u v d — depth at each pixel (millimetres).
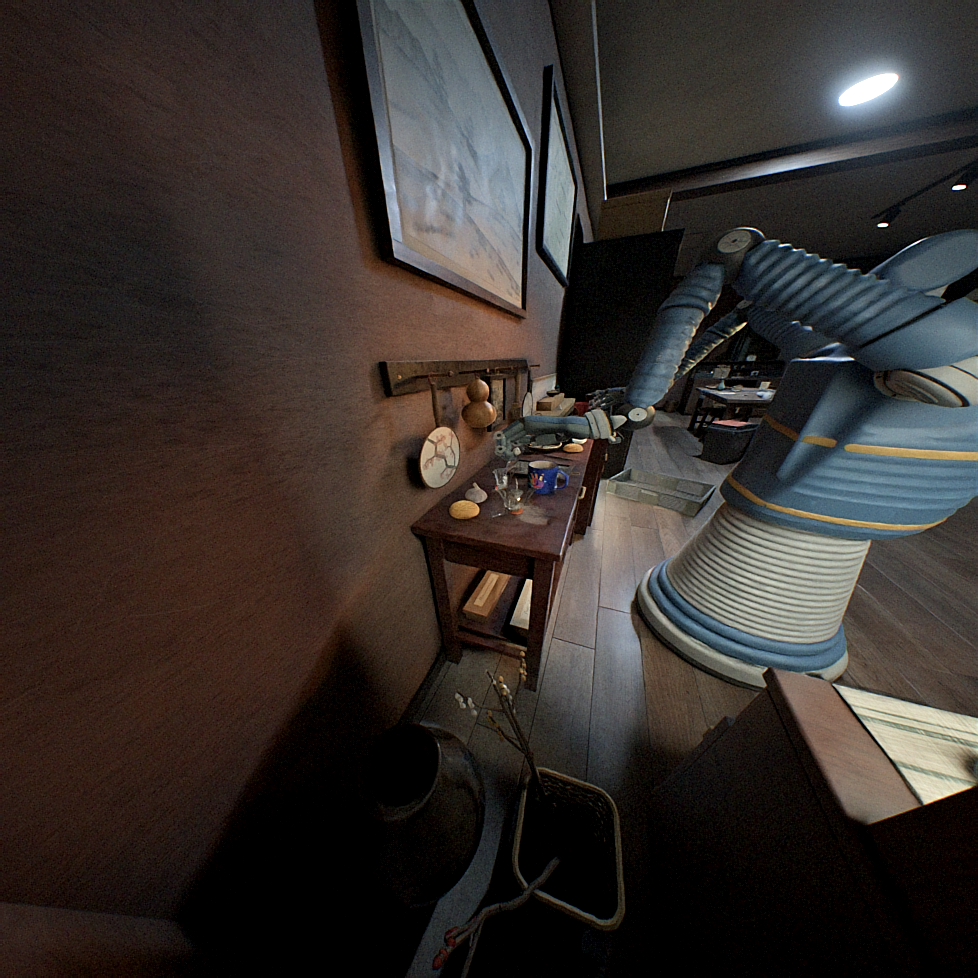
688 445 3553
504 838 666
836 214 2798
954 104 1575
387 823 458
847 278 484
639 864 627
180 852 360
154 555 289
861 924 215
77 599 249
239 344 323
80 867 280
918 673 983
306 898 577
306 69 336
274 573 409
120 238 236
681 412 5465
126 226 238
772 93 1479
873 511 644
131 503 269
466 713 905
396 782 689
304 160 351
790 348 955
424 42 475
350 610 565
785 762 309
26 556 222
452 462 739
